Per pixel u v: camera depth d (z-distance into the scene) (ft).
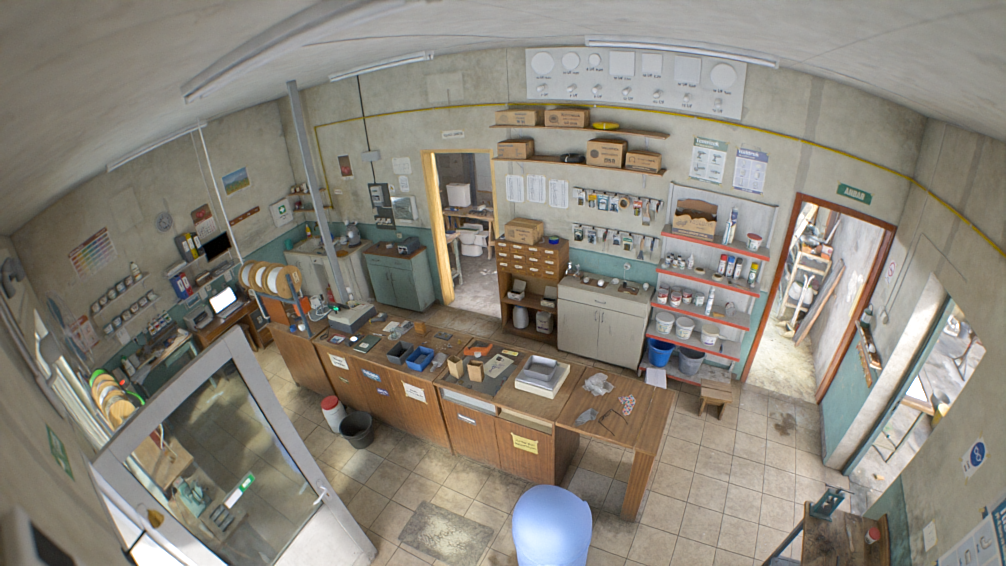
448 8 3.233
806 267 15.092
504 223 14.304
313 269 17.716
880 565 6.050
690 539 9.913
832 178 8.560
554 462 10.064
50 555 0.795
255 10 1.569
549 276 13.764
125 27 0.768
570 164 11.021
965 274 4.997
